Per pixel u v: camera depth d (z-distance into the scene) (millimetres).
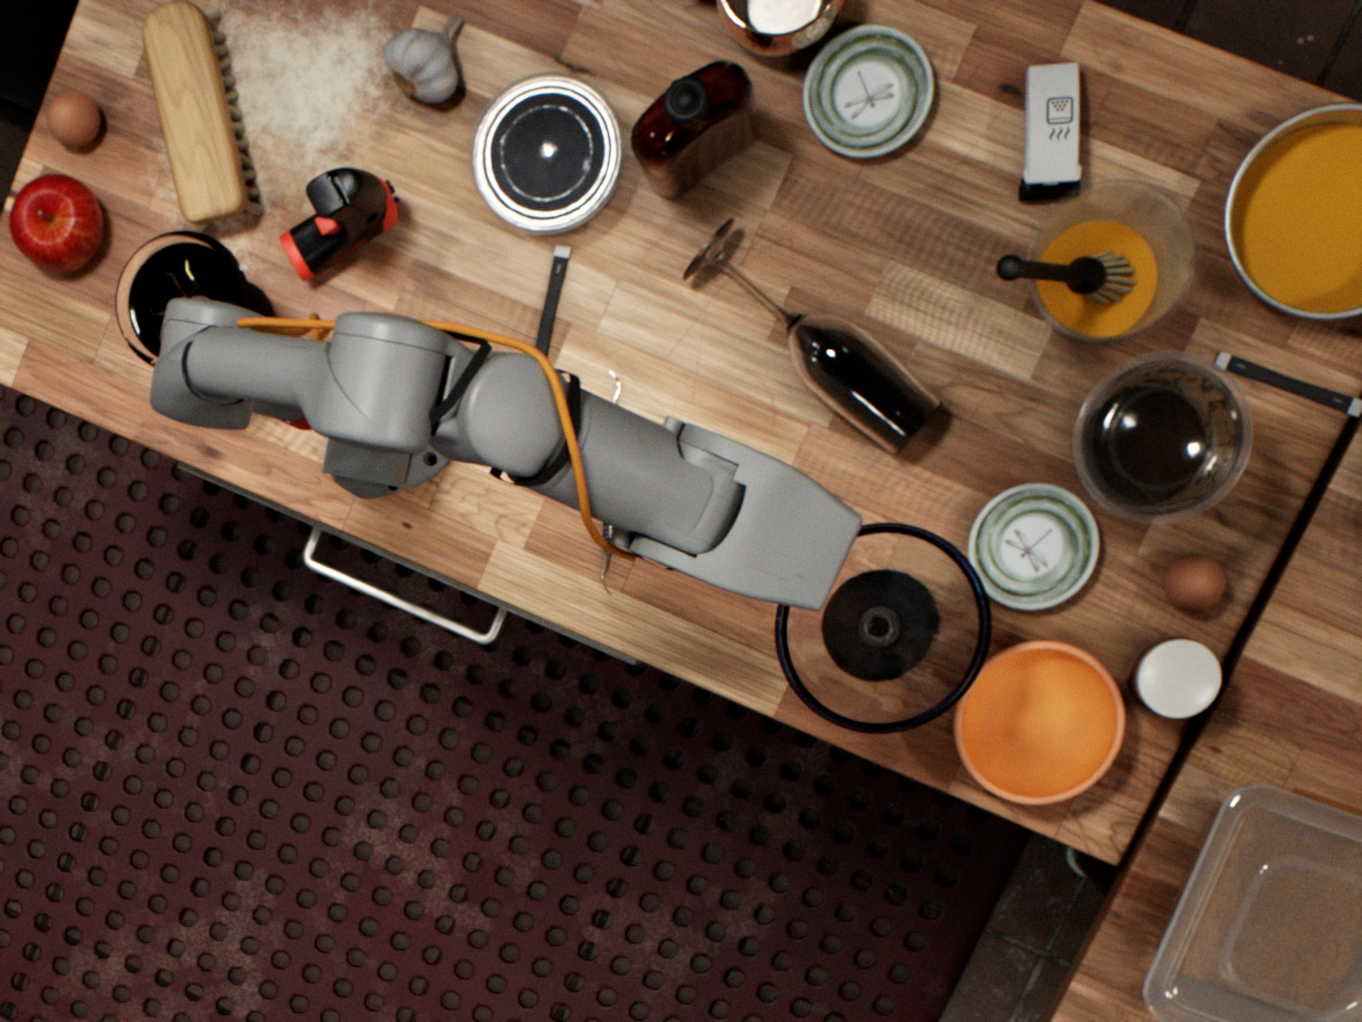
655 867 2912
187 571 2966
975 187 1882
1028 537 1908
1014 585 1915
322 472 1917
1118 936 1933
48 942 3088
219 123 1943
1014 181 1875
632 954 2922
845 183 1903
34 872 3076
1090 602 1914
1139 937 1930
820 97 1885
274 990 3046
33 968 3098
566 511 1994
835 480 1942
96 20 2012
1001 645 1935
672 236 1939
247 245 2016
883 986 2862
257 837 3017
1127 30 1839
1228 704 1885
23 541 3006
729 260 1932
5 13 2428
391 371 1364
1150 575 1901
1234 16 2616
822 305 1922
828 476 1943
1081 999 1948
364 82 1972
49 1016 3105
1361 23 2590
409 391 1370
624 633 2000
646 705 2868
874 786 2825
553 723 2897
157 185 2024
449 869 2955
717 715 2852
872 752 1971
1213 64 1830
